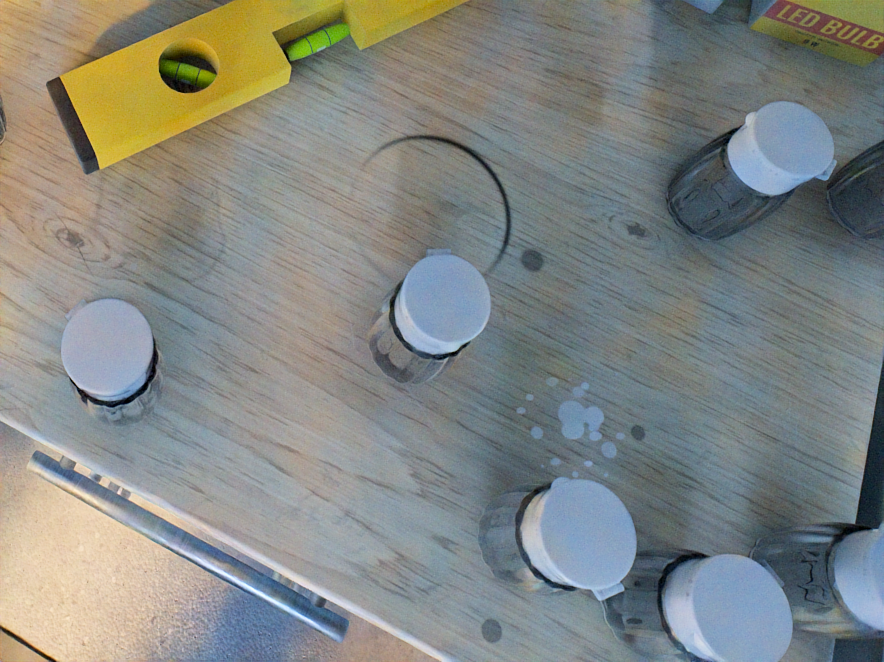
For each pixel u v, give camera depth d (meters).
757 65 0.595
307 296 0.524
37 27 0.591
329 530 0.474
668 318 0.525
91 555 1.238
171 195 0.547
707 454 0.495
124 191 0.547
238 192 0.549
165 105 0.547
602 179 0.559
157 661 1.189
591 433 0.497
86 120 0.541
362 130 0.568
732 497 0.486
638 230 0.546
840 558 0.406
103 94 0.548
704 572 0.382
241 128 0.566
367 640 1.206
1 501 1.263
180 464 0.485
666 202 0.554
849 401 0.509
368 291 0.526
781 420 0.503
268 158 0.558
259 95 0.572
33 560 1.234
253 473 0.484
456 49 0.594
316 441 0.491
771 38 0.604
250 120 0.568
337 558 0.468
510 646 0.454
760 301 0.530
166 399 0.498
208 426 0.493
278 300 0.522
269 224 0.541
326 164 0.558
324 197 0.549
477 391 0.505
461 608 0.461
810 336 0.523
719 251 0.542
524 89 0.583
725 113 0.580
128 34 0.591
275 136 0.564
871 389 0.512
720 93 0.586
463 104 0.577
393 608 0.460
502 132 0.570
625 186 0.558
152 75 0.555
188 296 0.522
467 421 0.498
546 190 0.555
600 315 0.524
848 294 0.534
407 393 0.503
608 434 0.497
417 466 0.488
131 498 1.269
